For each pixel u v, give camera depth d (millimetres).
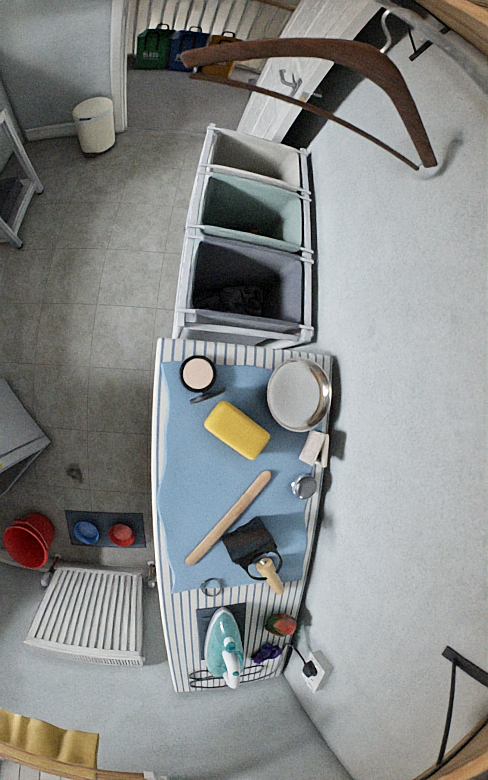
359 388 570
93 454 1260
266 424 588
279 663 627
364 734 225
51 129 953
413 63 214
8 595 735
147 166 1278
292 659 639
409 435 422
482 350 287
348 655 418
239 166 829
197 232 709
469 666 151
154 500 522
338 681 406
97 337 1258
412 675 239
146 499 1343
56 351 1191
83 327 1233
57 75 534
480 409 289
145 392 1340
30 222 1083
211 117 1376
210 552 557
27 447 934
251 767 221
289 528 614
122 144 1210
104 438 1278
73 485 1222
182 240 1371
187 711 453
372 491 496
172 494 531
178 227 1360
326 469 668
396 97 173
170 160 1318
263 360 585
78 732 162
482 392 287
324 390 621
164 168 1311
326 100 597
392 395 472
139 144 1246
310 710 443
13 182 821
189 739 327
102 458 1274
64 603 793
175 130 1307
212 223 917
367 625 404
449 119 226
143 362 1334
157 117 1259
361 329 568
